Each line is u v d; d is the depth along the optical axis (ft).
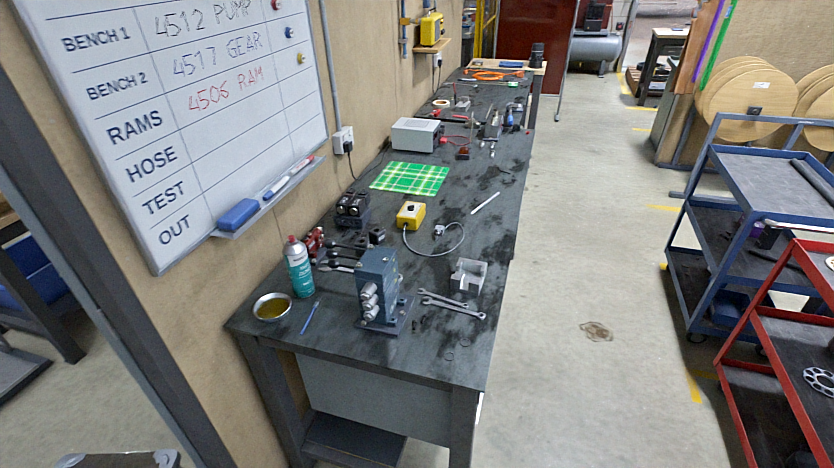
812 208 5.702
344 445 5.144
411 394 4.041
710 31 9.273
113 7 2.431
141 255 2.920
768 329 5.394
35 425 6.171
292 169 4.286
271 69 3.890
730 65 10.480
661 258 9.078
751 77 9.390
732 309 7.188
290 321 3.818
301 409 5.700
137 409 6.351
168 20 2.786
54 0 2.143
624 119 16.152
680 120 11.893
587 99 18.287
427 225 5.076
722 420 6.005
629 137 14.671
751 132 10.011
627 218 10.410
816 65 10.291
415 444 5.813
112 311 2.907
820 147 9.684
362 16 5.610
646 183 11.881
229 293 3.884
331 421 5.408
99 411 6.337
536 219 10.462
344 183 5.886
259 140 3.885
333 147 5.402
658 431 5.891
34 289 6.307
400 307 3.881
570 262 9.033
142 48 2.641
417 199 5.601
